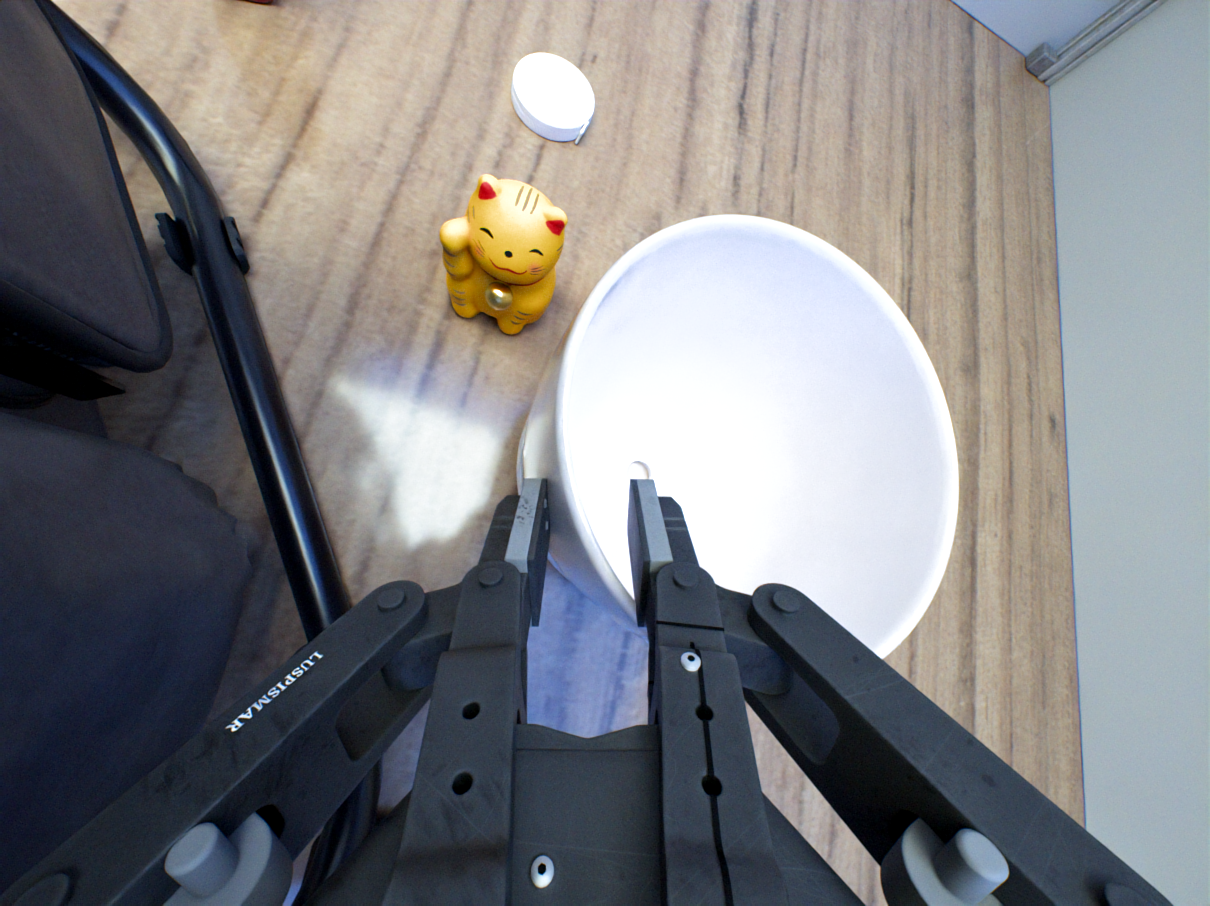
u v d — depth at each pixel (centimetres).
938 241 38.1
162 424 18.9
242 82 22.1
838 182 35.2
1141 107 40.5
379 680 9.1
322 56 23.6
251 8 22.9
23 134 9.1
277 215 21.7
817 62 36.8
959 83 43.2
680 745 5.7
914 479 16.9
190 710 11.2
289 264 21.5
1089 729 33.5
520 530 10.6
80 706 7.6
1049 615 35.0
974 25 45.8
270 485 18.1
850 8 39.4
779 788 25.3
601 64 29.5
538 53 26.7
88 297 10.3
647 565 9.8
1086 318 40.3
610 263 27.3
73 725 7.6
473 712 6.4
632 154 29.2
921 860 5.7
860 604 15.9
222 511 13.3
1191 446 32.5
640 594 10.2
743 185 31.9
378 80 24.4
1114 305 38.6
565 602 23.1
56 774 7.8
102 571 8.1
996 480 35.6
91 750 8.6
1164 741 30.2
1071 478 38.3
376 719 8.4
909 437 17.3
